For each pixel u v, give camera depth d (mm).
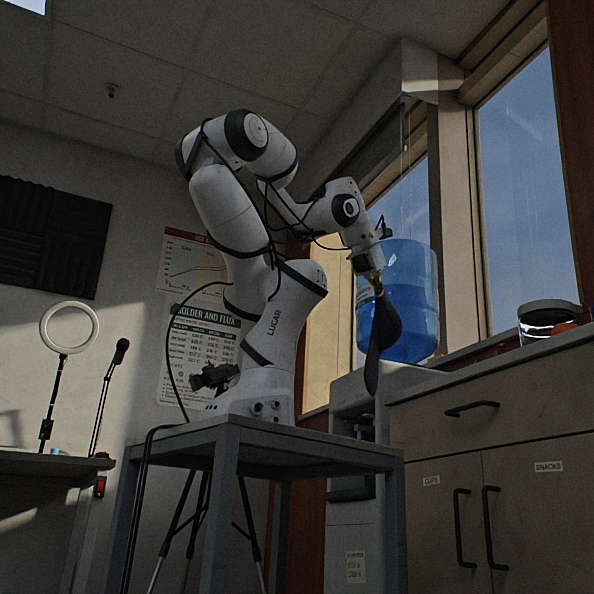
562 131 1830
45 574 2803
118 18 2747
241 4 2634
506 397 1179
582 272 1645
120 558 1142
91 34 2837
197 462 1287
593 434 991
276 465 1371
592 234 1643
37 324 3141
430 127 2712
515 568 1084
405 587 1081
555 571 1009
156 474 3124
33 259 3226
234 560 3140
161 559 2433
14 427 2945
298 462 1310
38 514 2866
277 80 3022
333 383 1942
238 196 1216
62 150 3520
